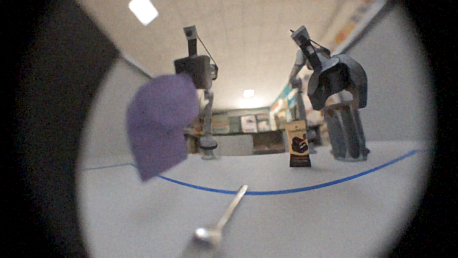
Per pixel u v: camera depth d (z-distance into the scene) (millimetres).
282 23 1672
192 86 126
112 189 97
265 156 466
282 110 8386
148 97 69
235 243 52
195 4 1323
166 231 59
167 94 89
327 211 56
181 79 113
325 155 260
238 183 195
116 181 127
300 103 402
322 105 142
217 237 50
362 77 55
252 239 54
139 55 2383
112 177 136
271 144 2148
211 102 584
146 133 79
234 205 108
